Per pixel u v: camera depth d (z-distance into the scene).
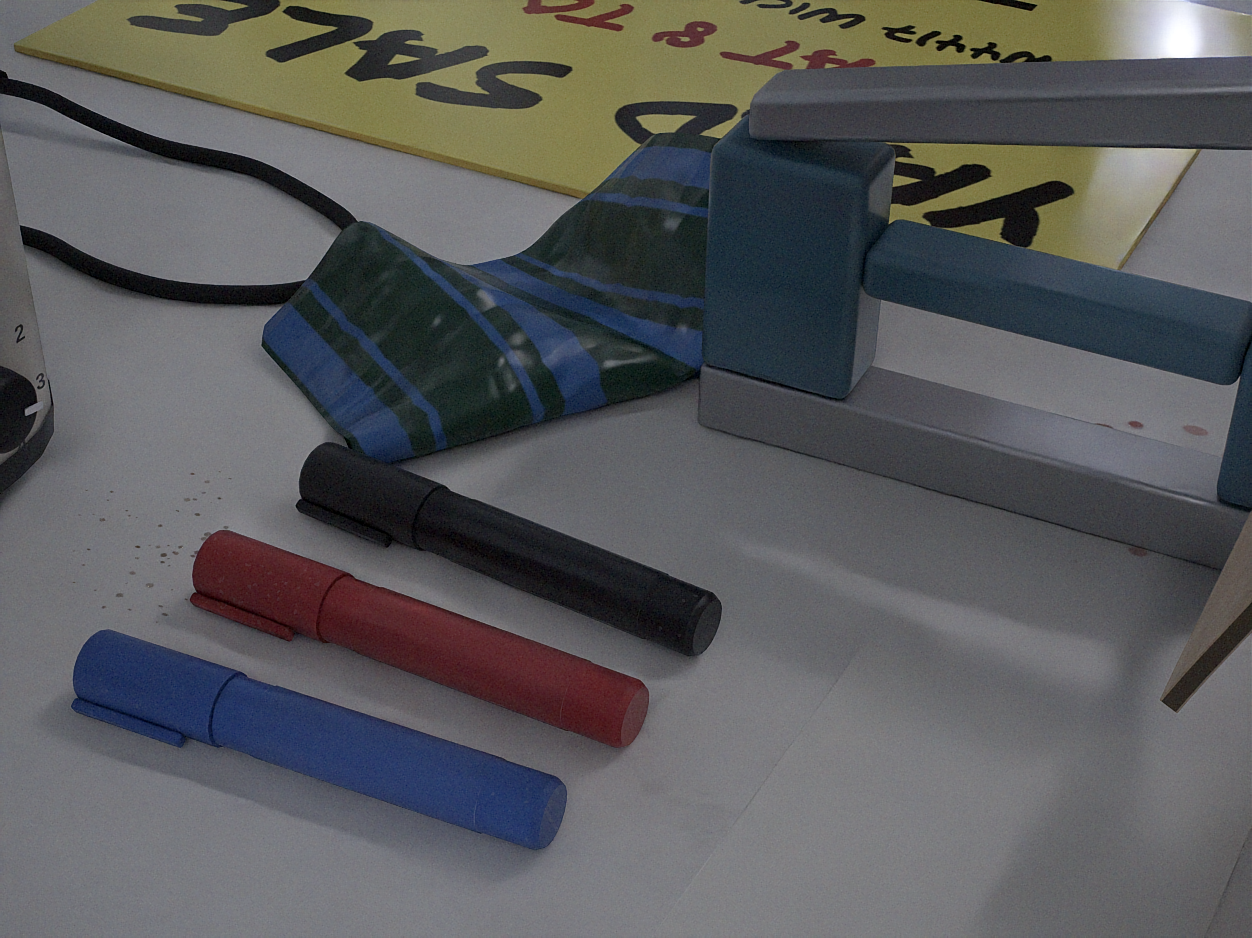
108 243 0.730
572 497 0.610
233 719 0.506
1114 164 0.791
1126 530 0.593
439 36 0.876
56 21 0.882
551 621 0.562
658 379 0.646
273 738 0.502
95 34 0.871
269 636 0.554
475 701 0.535
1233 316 0.558
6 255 0.570
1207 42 0.892
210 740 0.510
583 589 0.554
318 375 0.650
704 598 0.544
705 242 0.673
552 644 0.554
